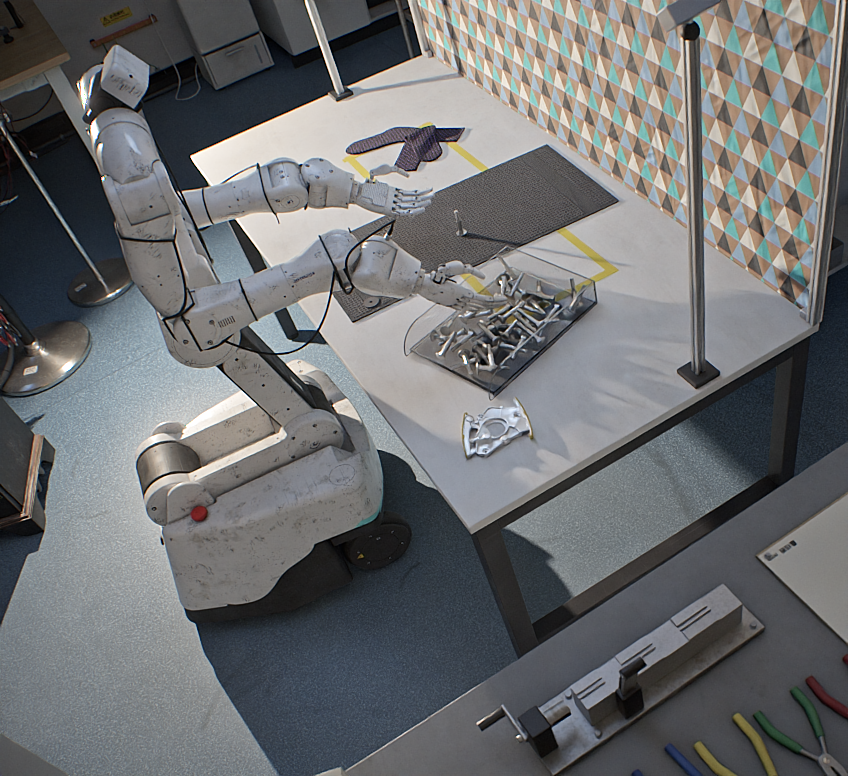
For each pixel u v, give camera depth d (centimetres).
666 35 162.3
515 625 183.3
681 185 186.5
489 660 216.7
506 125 232.7
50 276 354.1
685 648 112.2
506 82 232.0
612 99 191.3
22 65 303.6
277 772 205.9
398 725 209.3
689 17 109.7
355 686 217.3
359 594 234.1
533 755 111.4
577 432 161.2
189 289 161.2
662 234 193.8
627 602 123.2
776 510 129.2
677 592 123.1
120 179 137.1
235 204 185.1
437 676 215.9
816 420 248.7
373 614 229.6
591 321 179.3
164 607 240.5
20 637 241.1
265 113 414.4
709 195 179.4
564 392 167.9
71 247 365.7
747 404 256.0
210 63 425.7
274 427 217.3
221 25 416.8
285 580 220.5
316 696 217.1
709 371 164.4
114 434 287.4
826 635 115.8
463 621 224.5
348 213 217.0
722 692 113.1
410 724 209.0
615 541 233.1
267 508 206.8
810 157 146.9
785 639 116.3
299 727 212.4
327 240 161.7
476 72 245.0
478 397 170.3
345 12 429.7
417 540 242.5
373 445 229.0
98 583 249.1
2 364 315.2
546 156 219.7
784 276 172.1
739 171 166.2
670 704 113.1
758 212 168.1
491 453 161.0
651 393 164.6
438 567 235.9
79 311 334.8
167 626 236.4
